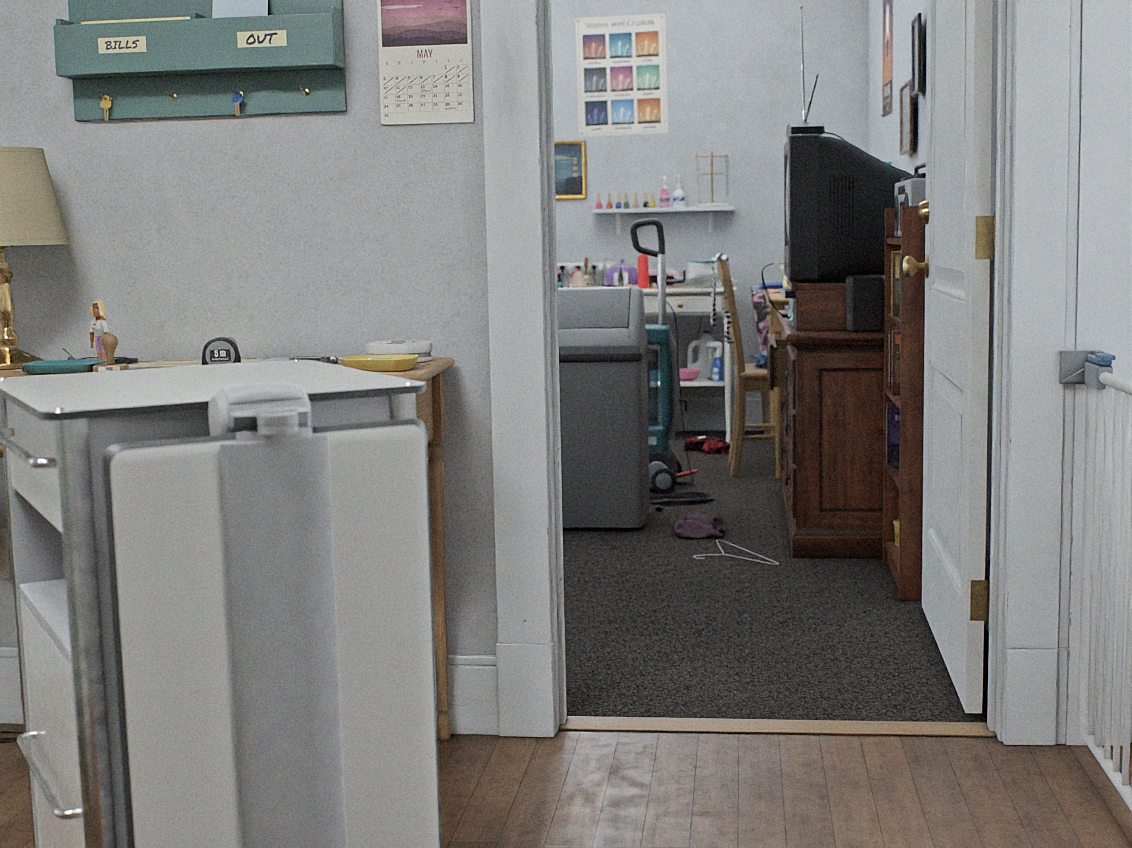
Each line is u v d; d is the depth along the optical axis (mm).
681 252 7613
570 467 5147
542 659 3048
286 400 1559
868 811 2641
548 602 3036
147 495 1474
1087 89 2784
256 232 3029
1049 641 2927
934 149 3729
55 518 1615
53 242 2896
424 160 2970
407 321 3017
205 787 1534
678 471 6141
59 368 2785
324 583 1561
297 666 1553
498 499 3020
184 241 3050
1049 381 2861
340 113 2977
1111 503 2879
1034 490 2892
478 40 2926
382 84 2954
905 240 4000
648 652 3674
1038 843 2485
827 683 3391
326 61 2879
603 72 7539
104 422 1545
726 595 4229
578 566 4636
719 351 7237
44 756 1845
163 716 1505
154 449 1473
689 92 7503
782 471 5931
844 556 4672
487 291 2989
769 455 6812
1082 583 2861
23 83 3046
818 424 4644
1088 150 2799
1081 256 2826
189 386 1738
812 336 4576
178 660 1507
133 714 1490
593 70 7544
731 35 7442
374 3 2940
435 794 1666
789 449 5126
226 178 3022
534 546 3024
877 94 6923
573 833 2575
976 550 3076
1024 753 2911
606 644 3754
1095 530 2781
